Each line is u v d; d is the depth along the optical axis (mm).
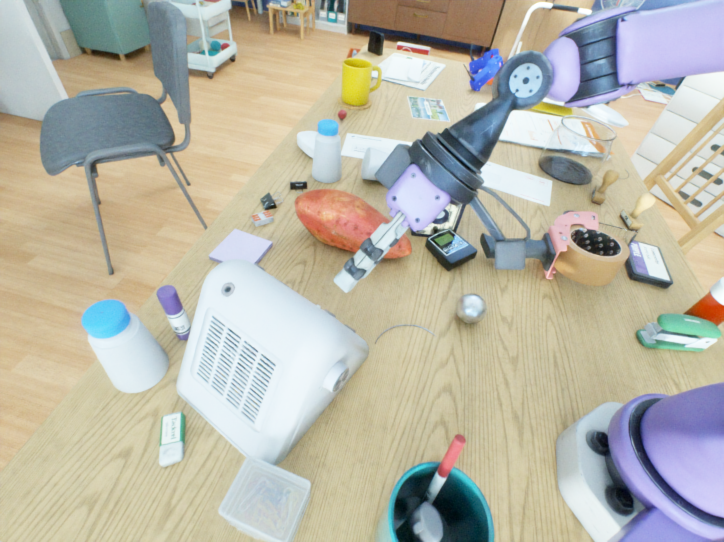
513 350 497
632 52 224
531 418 432
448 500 327
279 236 608
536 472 391
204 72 2956
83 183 1832
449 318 524
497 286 577
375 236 319
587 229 605
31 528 318
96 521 326
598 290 593
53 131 1300
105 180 1866
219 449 377
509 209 296
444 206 293
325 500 355
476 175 293
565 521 361
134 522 329
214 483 356
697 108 1974
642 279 609
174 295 405
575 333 527
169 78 1356
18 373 1148
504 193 765
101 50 2910
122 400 402
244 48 3445
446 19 3732
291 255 581
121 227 1643
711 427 268
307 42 3752
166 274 1482
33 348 1210
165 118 1433
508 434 417
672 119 2085
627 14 227
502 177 807
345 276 339
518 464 395
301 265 568
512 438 414
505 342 505
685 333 493
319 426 403
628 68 230
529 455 402
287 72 3124
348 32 4153
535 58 245
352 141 852
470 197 295
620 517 326
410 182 292
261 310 344
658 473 303
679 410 299
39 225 1602
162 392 412
